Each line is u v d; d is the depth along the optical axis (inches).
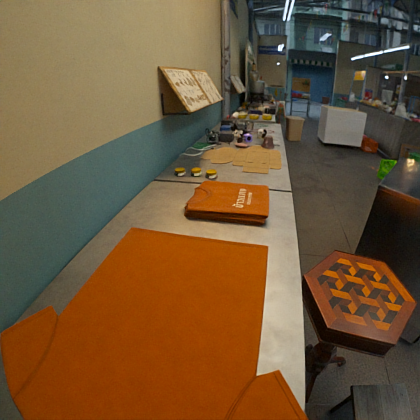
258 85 163.47
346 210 97.73
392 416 18.30
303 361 16.85
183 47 56.91
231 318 20.91
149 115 45.90
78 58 24.51
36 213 22.41
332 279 28.79
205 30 72.61
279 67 324.12
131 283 24.57
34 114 20.27
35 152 21.35
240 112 132.91
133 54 36.15
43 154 22.50
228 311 21.63
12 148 18.37
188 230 33.72
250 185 42.85
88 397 13.61
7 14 13.63
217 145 72.76
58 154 24.77
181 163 58.56
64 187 26.48
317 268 30.77
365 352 21.79
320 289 27.49
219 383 15.50
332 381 38.57
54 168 24.45
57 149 24.49
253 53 201.30
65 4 19.67
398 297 24.83
